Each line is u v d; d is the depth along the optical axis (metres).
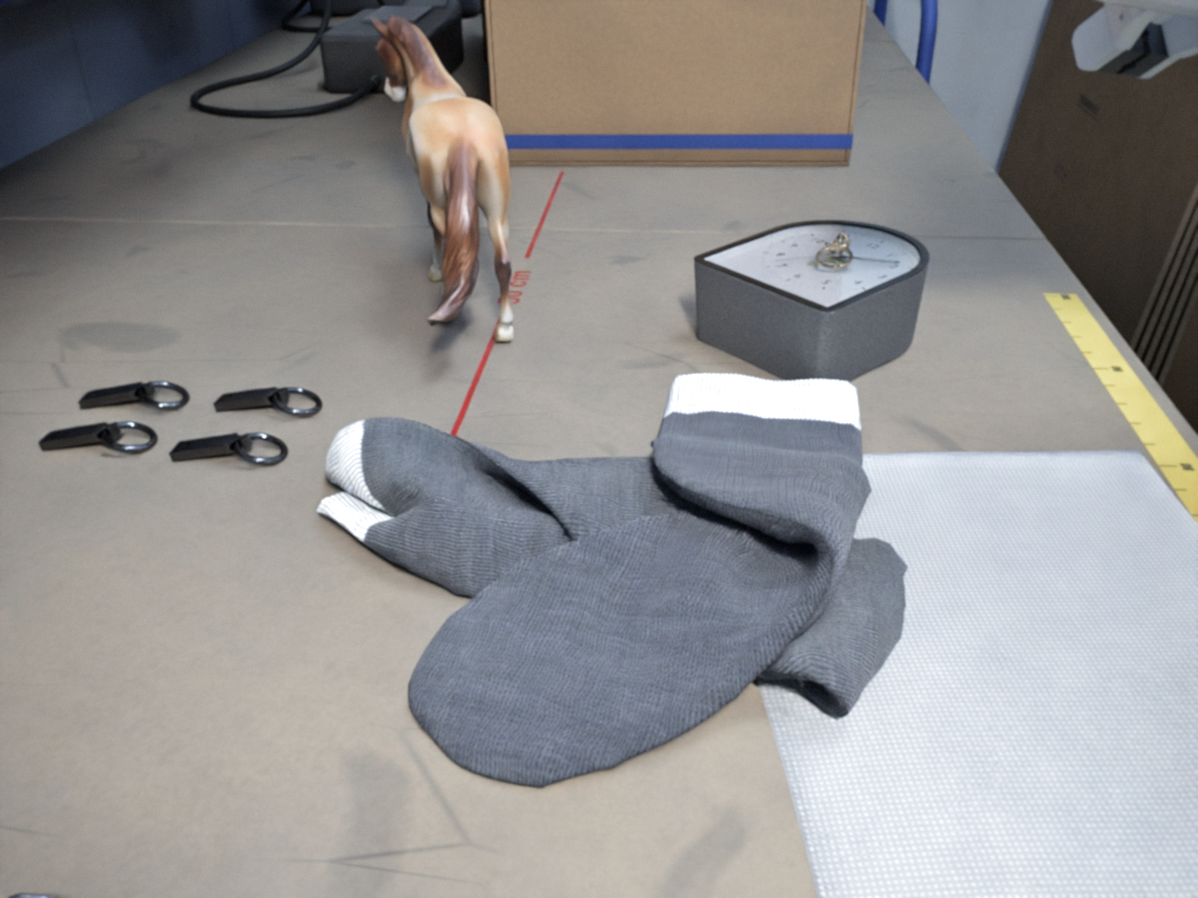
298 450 0.508
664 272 0.697
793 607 0.353
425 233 0.766
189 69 1.382
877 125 1.010
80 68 1.141
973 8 1.858
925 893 0.297
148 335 0.621
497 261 0.585
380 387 0.562
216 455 0.505
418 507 0.419
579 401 0.547
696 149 0.893
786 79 0.861
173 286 0.685
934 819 0.319
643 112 0.879
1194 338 1.869
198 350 0.603
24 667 0.381
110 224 0.789
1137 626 0.392
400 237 0.759
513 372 0.576
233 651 0.387
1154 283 1.250
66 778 0.337
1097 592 0.410
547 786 0.332
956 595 0.409
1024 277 0.684
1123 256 1.342
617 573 0.396
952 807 0.323
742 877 0.303
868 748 0.343
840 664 0.339
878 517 0.454
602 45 0.853
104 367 0.586
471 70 1.240
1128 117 1.386
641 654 0.370
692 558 0.390
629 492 0.431
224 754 0.345
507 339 0.603
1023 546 0.435
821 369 0.542
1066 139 1.590
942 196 0.826
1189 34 0.394
